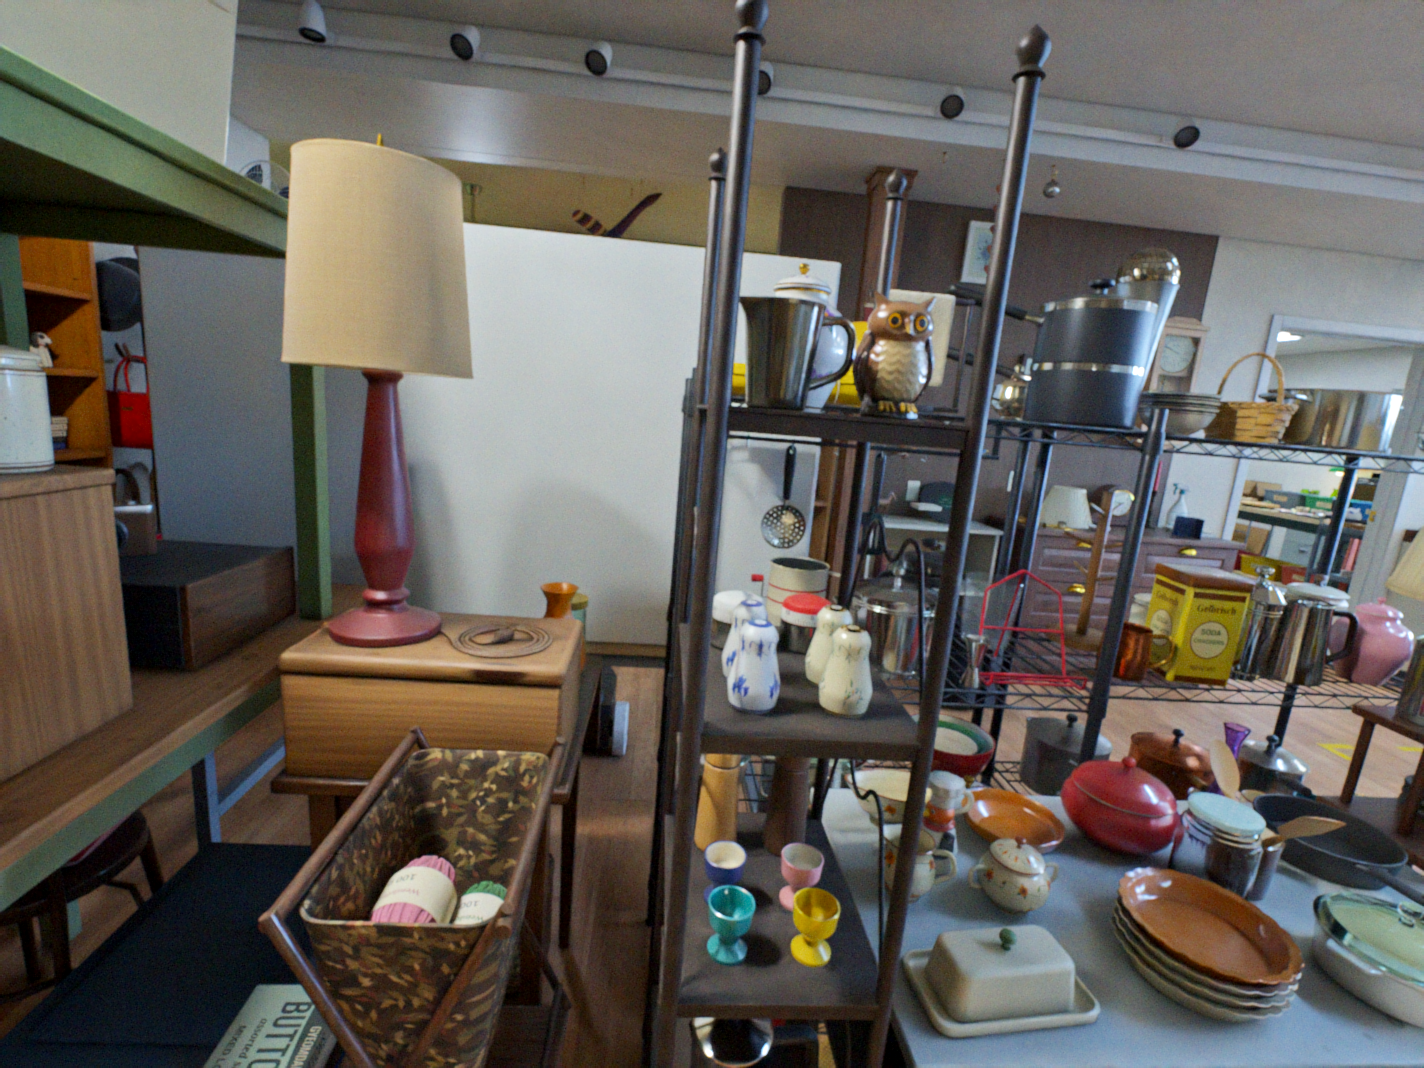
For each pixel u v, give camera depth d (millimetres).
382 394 955
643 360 1505
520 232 1429
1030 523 1551
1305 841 1088
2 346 684
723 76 2665
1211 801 908
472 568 1568
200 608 952
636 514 1575
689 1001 630
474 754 890
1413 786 1107
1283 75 2443
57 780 687
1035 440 1100
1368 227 3314
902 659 1189
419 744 895
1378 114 2652
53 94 617
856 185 3371
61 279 2079
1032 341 3707
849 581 865
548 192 5065
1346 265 3739
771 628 617
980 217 3555
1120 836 989
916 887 862
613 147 3133
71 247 2063
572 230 6158
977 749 1510
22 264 2063
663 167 3344
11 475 685
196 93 978
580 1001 1470
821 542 3604
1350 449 1223
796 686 690
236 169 3164
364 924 590
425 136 3182
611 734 2486
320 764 963
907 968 758
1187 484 3943
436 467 1514
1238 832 852
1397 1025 747
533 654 1000
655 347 1501
